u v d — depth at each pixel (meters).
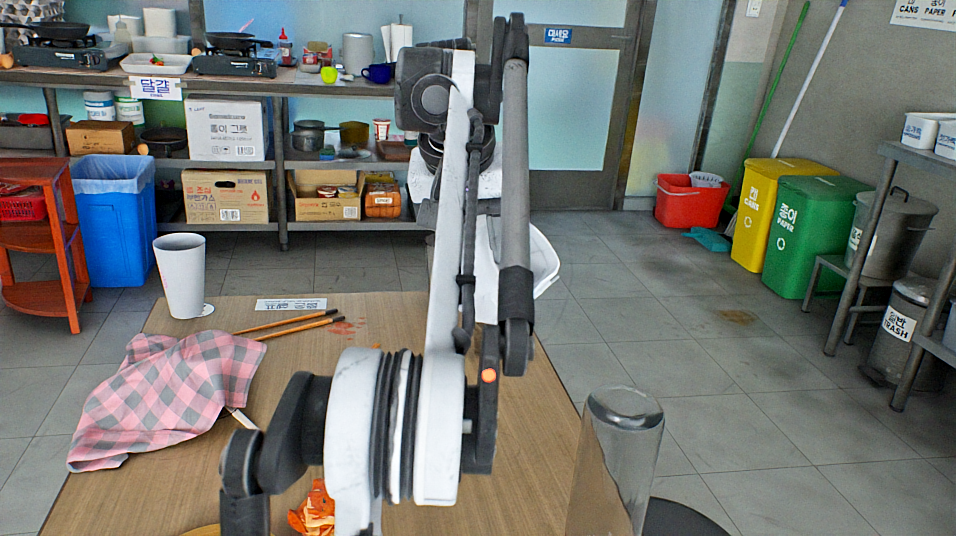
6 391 2.327
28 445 2.095
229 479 0.256
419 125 0.465
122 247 2.970
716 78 4.222
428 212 0.560
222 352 0.997
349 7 6.466
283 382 1.150
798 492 2.124
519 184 0.362
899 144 2.533
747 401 2.555
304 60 3.452
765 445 2.323
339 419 0.284
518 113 0.399
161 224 3.346
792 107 4.061
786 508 2.057
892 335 2.663
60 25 3.160
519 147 0.380
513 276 0.320
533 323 0.314
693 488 2.105
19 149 3.192
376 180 3.786
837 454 2.308
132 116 3.478
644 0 3.964
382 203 3.547
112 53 3.093
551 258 0.747
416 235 3.839
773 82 4.075
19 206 3.213
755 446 2.314
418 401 0.291
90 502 0.887
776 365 2.806
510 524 0.895
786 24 4.109
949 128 2.353
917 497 2.146
